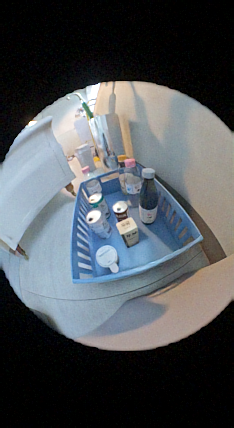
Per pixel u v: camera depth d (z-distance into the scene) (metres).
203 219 0.232
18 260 0.301
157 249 0.294
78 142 1.909
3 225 0.137
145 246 0.309
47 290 0.216
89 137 1.111
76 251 0.213
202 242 0.256
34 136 0.138
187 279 0.145
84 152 0.653
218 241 0.174
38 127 0.110
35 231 0.476
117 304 0.203
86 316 0.164
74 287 0.245
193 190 0.238
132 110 0.247
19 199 0.222
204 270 0.117
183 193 0.294
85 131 0.990
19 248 0.257
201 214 0.236
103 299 0.217
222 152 0.078
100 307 0.196
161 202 0.329
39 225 0.507
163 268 0.259
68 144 1.806
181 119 0.115
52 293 0.212
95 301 0.211
